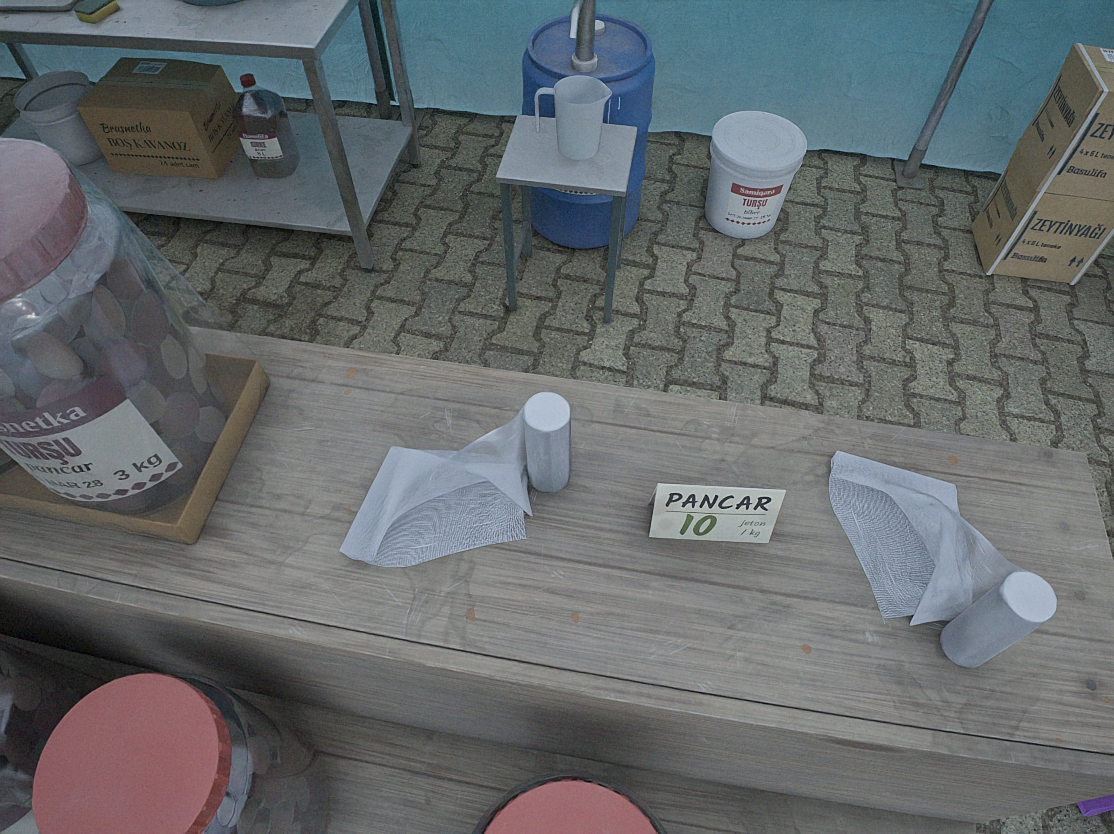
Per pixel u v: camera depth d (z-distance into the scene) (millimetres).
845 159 2750
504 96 2789
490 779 653
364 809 638
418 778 653
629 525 524
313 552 513
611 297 2174
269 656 538
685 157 2750
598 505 534
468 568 506
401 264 2424
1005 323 2276
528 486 543
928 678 461
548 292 2349
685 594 495
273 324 2276
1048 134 2073
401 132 2547
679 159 2743
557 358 2195
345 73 2813
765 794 644
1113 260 2449
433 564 508
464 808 639
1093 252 2259
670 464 553
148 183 2402
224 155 2426
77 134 2375
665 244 2479
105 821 426
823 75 2486
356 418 578
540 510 531
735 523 503
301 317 2292
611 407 583
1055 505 531
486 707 545
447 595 495
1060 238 2236
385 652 474
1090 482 542
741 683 461
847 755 479
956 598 460
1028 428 2048
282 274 2401
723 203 2406
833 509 531
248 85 2175
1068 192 2100
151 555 511
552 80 1986
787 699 455
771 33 2413
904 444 563
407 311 2304
